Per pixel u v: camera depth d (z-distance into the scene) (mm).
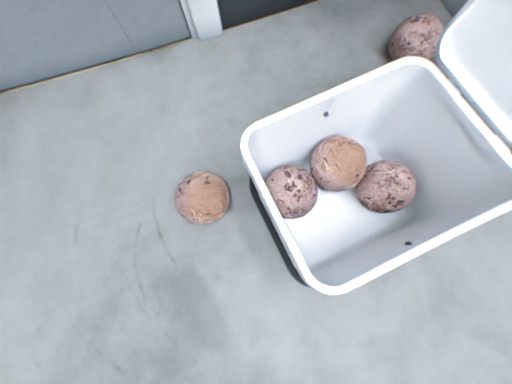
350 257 364
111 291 414
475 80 264
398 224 424
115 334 397
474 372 371
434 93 297
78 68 518
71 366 388
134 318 402
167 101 505
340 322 392
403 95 337
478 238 419
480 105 262
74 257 430
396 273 408
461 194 322
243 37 540
